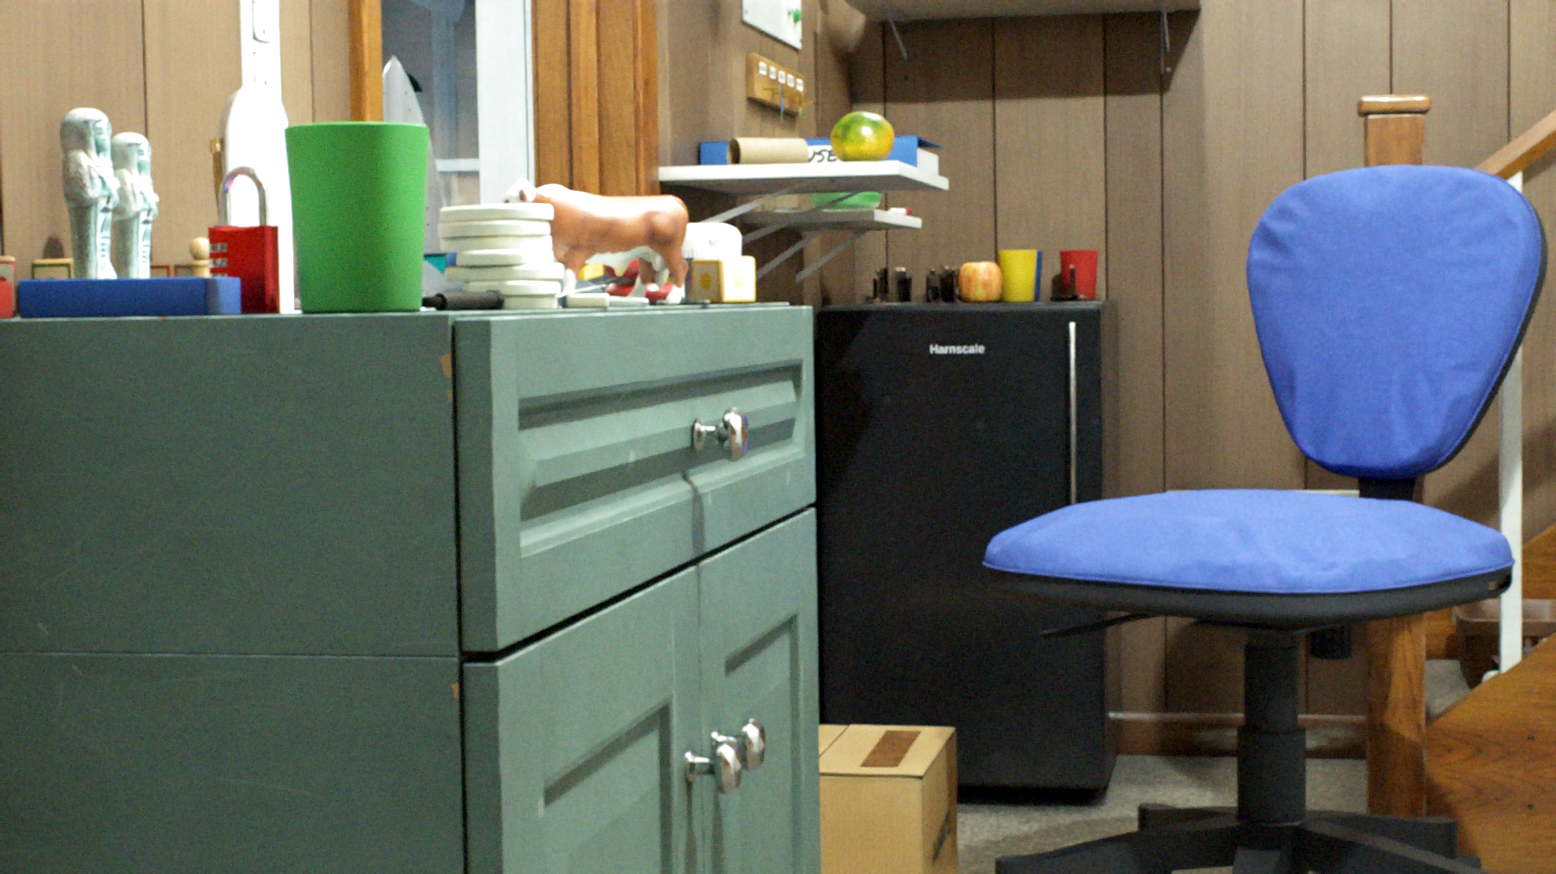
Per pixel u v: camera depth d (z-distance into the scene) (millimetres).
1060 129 4545
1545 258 3211
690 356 1543
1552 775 3529
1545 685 3524
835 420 4115
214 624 1175
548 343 1236
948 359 4074
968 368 4068
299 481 1163
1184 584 2849
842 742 3331
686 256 1897
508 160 5991
